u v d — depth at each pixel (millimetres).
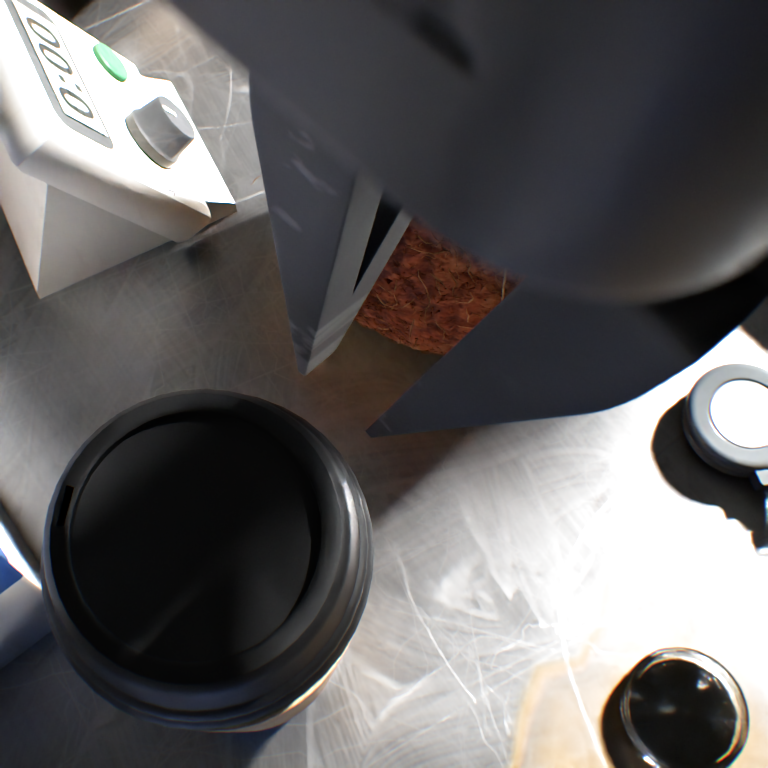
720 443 308
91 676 208
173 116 335
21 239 357
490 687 294
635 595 301
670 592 301
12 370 348
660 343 122
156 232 344
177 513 213
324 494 211
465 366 154
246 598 205
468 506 316
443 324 276
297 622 201
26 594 278
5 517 314
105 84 343
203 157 370
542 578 305
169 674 198
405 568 310
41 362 348
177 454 218
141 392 341
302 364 189
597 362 132
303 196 155
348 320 192
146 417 219
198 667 198
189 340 347
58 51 325
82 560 209
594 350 131
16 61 299
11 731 298
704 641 295
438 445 325
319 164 148
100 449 216
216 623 203
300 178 153
